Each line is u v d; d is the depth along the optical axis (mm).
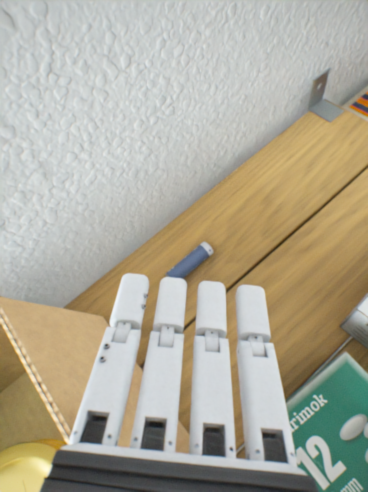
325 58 347
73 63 185
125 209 299
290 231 310
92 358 230
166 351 137
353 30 348
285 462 105
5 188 209
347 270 285
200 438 109
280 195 329
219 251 313
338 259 290
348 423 195
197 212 337
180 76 241
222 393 123
